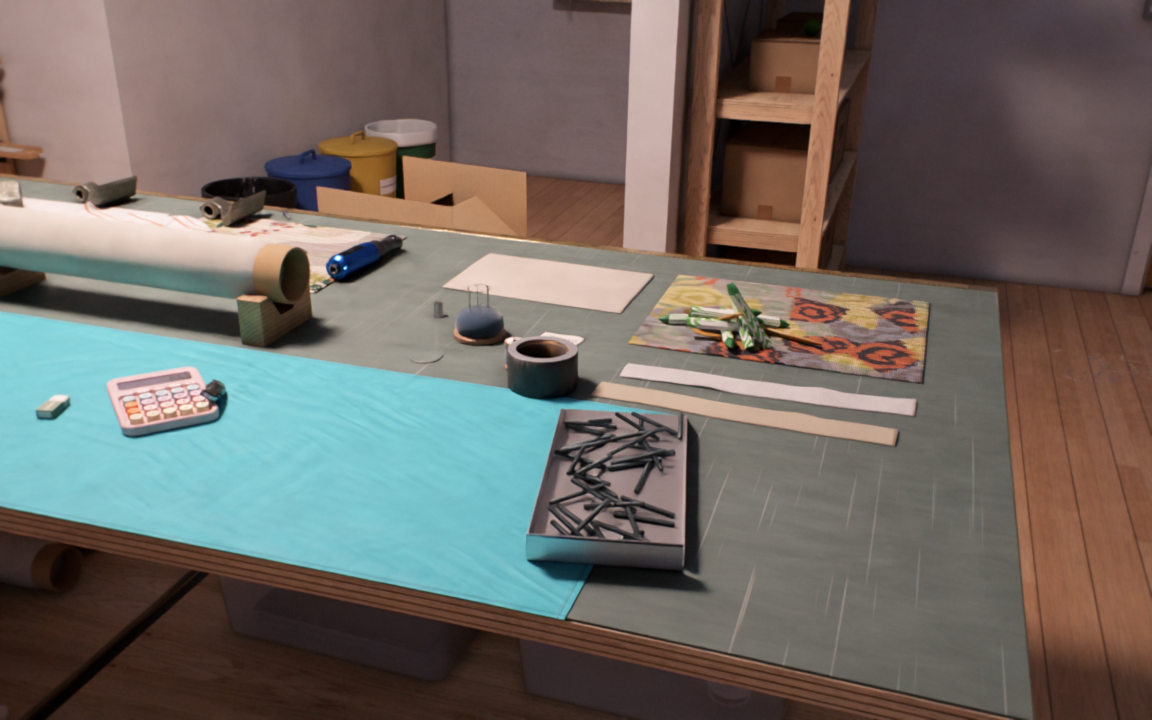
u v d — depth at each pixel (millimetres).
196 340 1709
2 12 3867
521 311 1859
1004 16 4447
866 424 1489
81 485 1296
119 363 1619
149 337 1712
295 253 1730
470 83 6359
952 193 4758
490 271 2040
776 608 1103
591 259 2130
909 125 4705
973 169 4697
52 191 2475
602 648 1079
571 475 1334
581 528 1206
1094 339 4225
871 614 1099
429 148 5339
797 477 1349
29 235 1776
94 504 1258
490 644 2112
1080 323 4378
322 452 1380
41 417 1450
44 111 3974
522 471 1344
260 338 1685
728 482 1333
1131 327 4348
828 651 1044
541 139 6357
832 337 1771
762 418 1493
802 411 1522
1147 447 3413
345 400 1520
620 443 1414
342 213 3208
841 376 1635
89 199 2327
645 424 1467
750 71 3557
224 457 1364
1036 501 3095
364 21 5385
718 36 3325
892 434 1457
